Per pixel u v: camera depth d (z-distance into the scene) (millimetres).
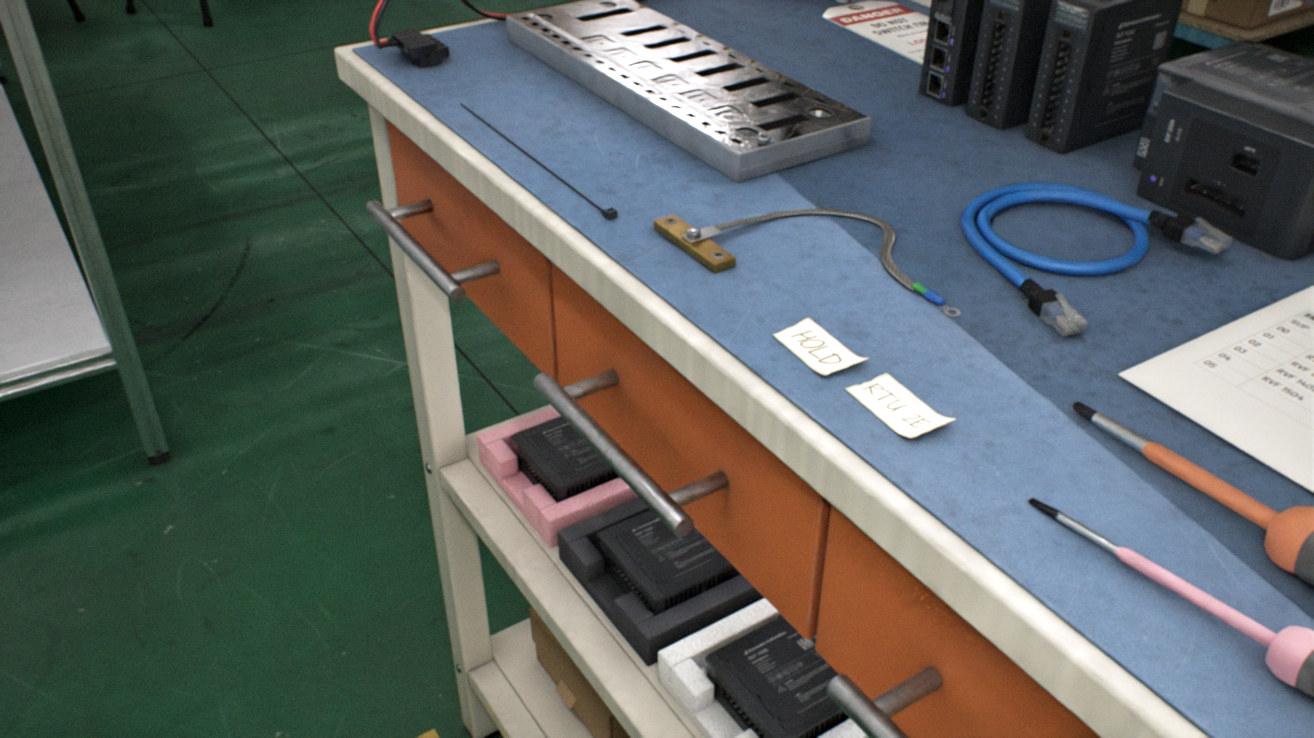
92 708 1373
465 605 1204
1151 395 512
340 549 1597
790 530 556
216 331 2052
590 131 752
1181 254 619
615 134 748
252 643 1457
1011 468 470
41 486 1704
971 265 608
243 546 1601
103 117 2849
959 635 467
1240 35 2856
